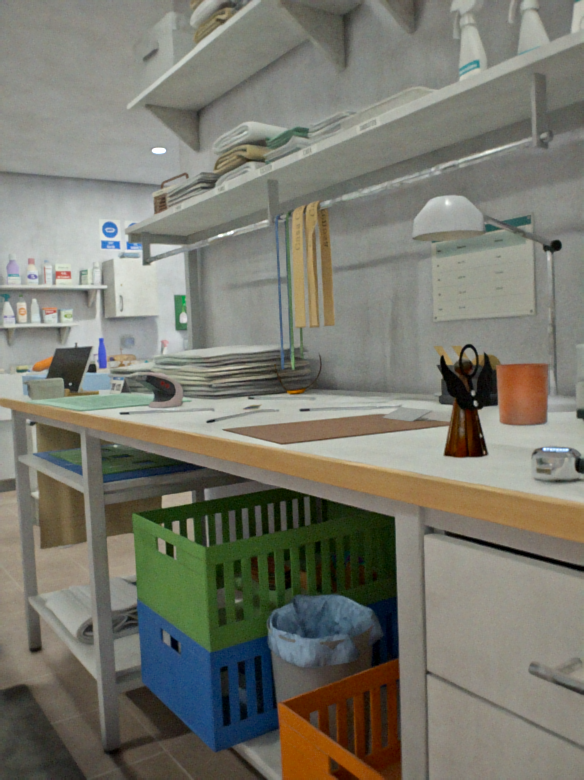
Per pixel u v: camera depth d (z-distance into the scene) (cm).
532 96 117.0
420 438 99.6
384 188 150.4
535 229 149.5
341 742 129.7
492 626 69.6
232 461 105.6
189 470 197.8
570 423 108.8
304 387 208.1
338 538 160.7
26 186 596.9
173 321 675.6
